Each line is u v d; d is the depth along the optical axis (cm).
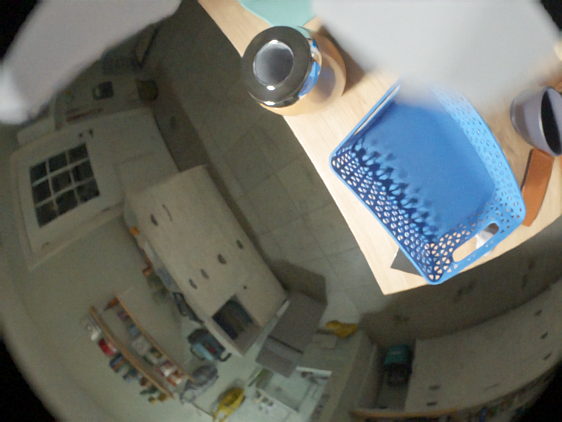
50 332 43.1
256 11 30.2
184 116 181.8
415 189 30.9
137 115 190.5
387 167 32.2
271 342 141.1
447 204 28.5
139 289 136.9
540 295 54.4
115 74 170.0
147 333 119.2
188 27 135.8
